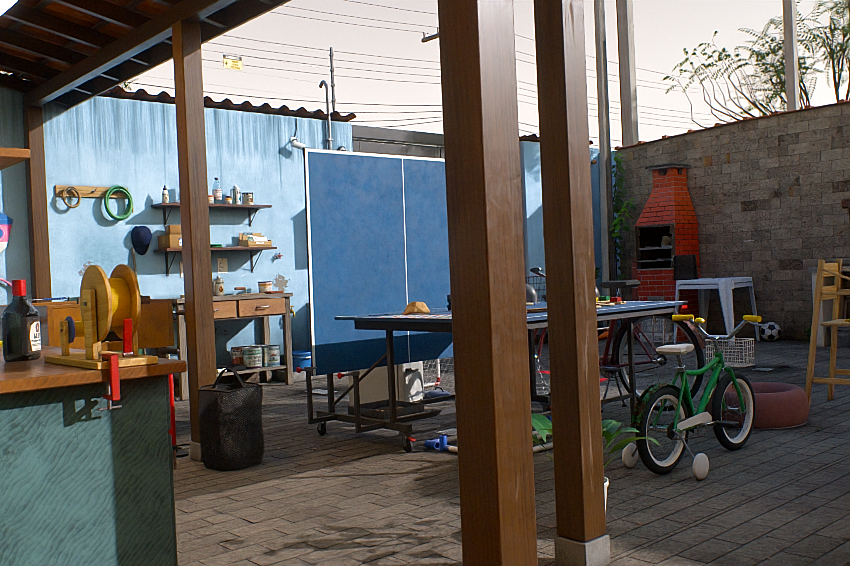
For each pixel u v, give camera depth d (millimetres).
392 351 4782
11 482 1920
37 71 6314
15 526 1923
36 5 5259
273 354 7815
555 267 2771
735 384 4334
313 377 8206
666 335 10376
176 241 7389
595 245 11799
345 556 3012
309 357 8225
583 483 2728
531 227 10907
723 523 3192
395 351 5518
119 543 2081
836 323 5337
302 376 8122
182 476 4366
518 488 2109
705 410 5188
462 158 2104
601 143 11356
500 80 2101
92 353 2060
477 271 2080
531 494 2141
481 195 2060
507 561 2076
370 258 5385
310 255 5080
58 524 1986
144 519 2124
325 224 5155
